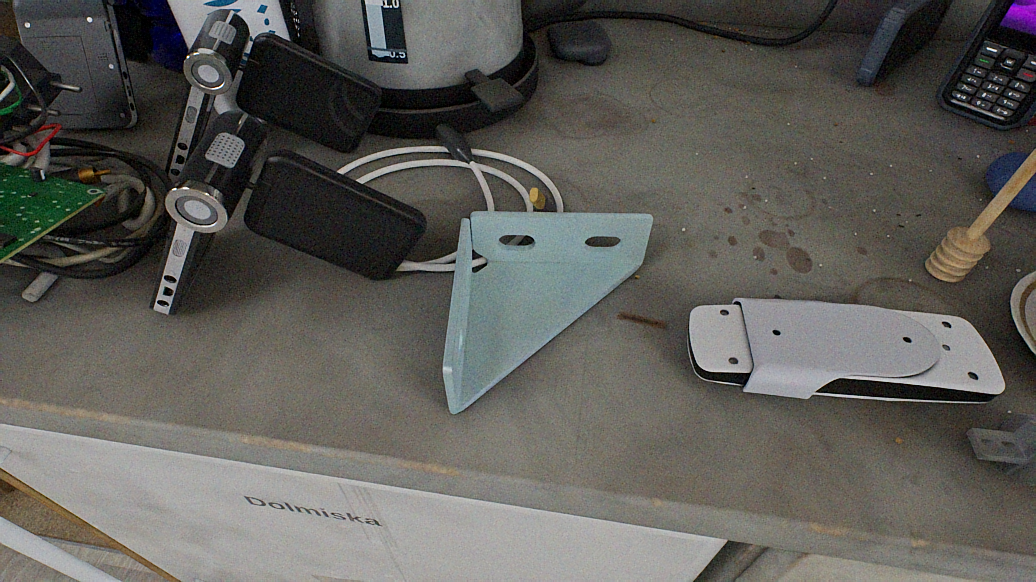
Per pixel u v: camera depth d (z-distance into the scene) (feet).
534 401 0.861
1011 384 0.892
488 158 1.279
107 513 1.446
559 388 0.877
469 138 1.332
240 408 0.848
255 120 0.858
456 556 1.253
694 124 1.383
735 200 1.189
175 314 0.953
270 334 0.941
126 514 1.424
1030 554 0.721
